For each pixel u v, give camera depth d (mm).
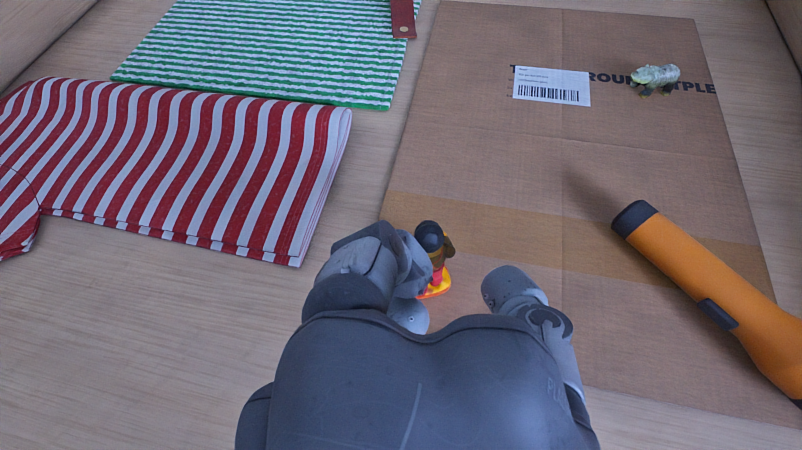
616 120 328
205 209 297
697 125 320
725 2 412
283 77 384
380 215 293
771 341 201
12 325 268
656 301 246
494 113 341
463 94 355
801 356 191
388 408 73
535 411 74
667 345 232
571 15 409
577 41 386
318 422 70
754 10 402
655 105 334
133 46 434
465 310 251
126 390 241
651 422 215
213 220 293
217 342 253
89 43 444
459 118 340
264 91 374
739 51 370
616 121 327
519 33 398
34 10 420
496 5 426
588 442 92
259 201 298
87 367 250
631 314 243
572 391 115
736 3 410
